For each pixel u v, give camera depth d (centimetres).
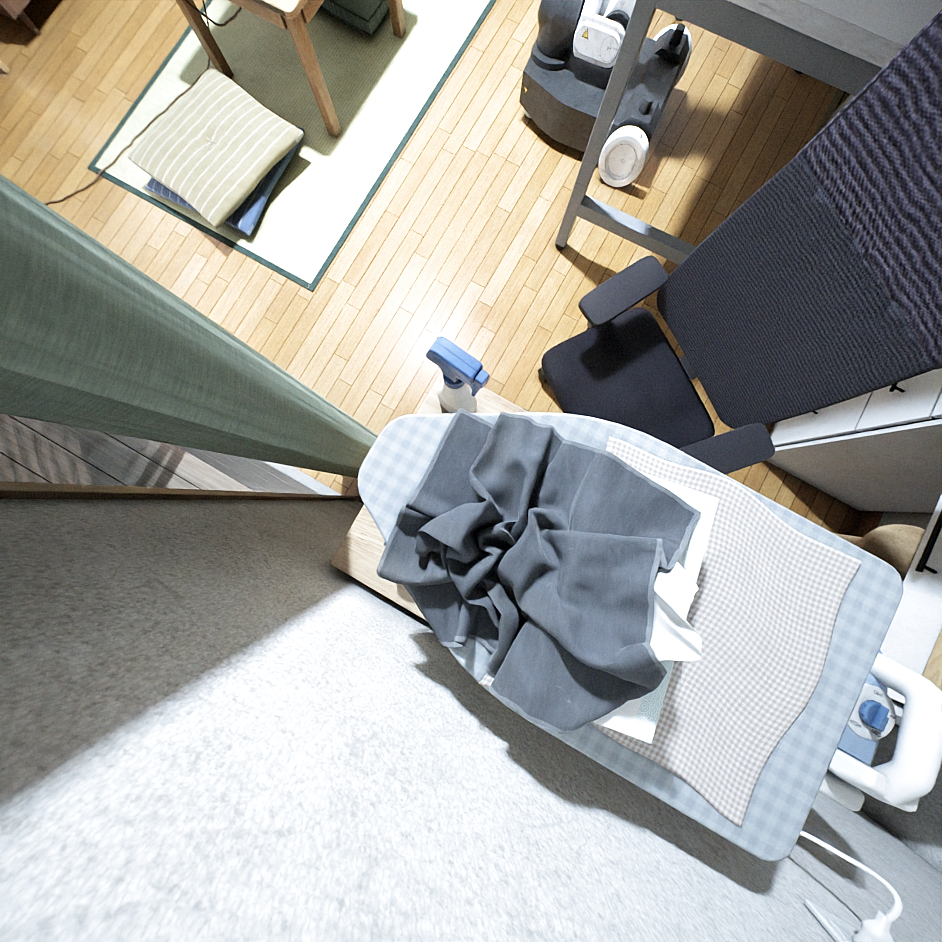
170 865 15.0
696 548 27.4
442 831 23.2
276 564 46.4
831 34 63.4
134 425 30.4
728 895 32.4
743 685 31.6
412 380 135.8
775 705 31.4
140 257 140.8
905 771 35.5
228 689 24.6
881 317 52.3
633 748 31.1
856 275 52.9
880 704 40.4
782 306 63.3
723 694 31.5
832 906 40.2
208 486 132.2
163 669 23.4
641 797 40.3
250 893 15.5
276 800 19.6
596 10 115.8
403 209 142.4
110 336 19.5
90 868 13.8
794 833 30.5
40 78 148.4
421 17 150.2
